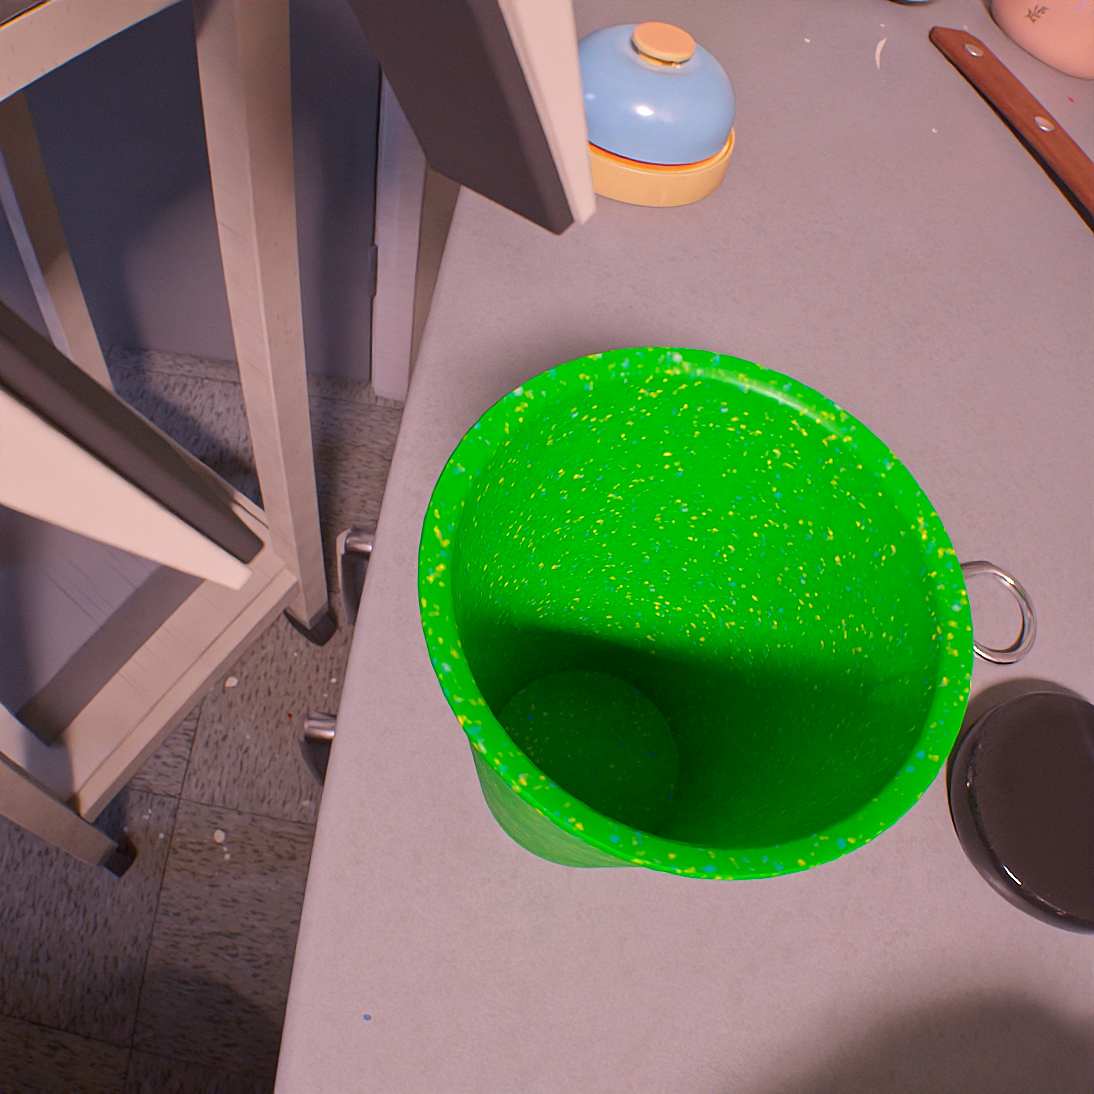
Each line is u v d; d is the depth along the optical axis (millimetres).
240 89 452
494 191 66
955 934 218
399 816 211
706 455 166
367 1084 181
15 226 779
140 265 1156
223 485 1013
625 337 290
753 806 168
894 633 150
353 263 1137
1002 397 311
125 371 1302
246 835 1036
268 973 967
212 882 1003
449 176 70
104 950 939
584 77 298
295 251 601
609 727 223
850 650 161
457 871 207
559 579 192
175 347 1308
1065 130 424
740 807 174
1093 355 335
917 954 214
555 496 166
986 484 290
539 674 224
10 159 698
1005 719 236
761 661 188
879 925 216
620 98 293
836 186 351
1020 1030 207
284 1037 183
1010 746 232
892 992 208
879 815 120
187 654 904
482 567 157
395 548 242
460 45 51
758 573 180
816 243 330
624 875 213
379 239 1082
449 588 127
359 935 196
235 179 517
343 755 215
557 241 306
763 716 187
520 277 295
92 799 828
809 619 173
